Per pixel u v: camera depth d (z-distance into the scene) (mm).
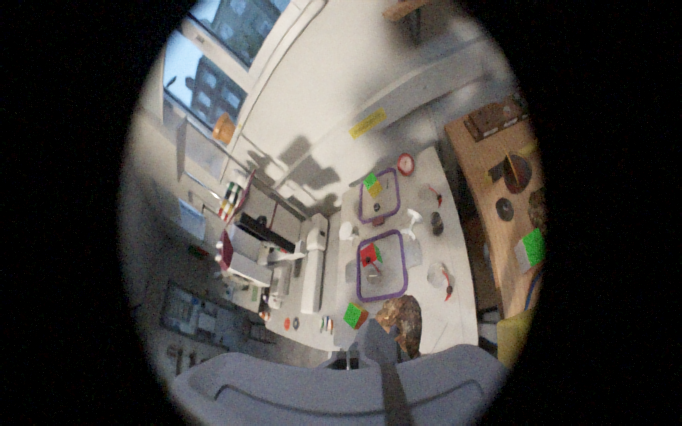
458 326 277
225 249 570
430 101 451
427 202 469
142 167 767
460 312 287
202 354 2538
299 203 1042
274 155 748
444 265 365
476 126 320
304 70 444
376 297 475
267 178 881
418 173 531
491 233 248
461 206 661
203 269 3224
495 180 255
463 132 374
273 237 501
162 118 530
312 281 772
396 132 587
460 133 382
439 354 73
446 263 362
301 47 383
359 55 391
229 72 562
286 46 358
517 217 198
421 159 540
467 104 400
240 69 544
